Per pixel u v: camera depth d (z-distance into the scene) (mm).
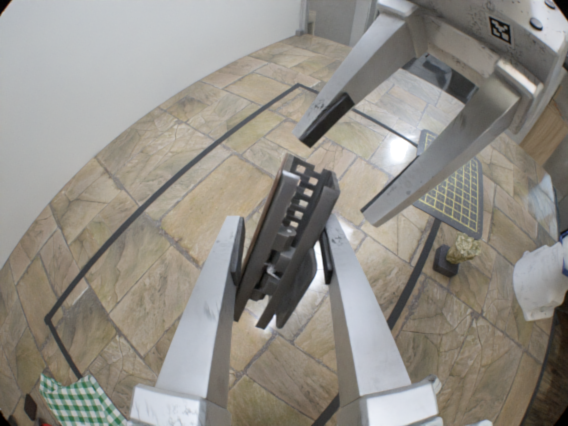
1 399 166
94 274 395
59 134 422
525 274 360
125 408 273
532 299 327
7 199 342
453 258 377
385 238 450
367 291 78
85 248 421
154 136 583
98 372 299
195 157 542
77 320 343
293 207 130
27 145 348
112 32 384
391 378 52
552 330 310
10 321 300
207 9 551
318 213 98
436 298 388
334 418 291
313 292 399
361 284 80
